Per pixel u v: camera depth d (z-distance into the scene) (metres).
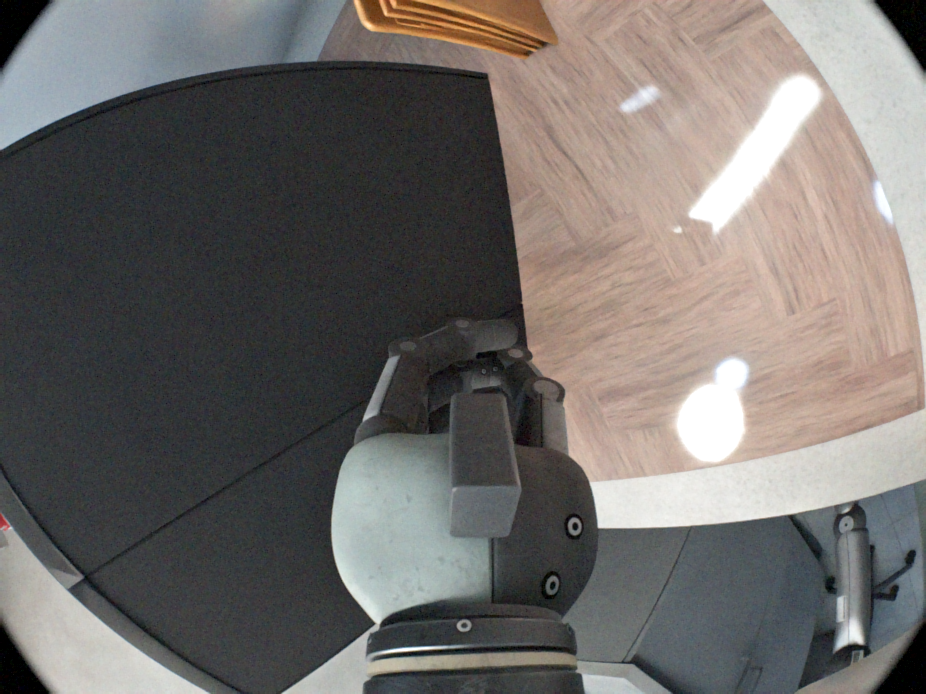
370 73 0.146
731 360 0.182
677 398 0.217
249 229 0.127
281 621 0.158
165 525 0.113
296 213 0.140
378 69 0.152
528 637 0.067
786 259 0.138
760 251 0.147
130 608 0.092
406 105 0.167
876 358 0.111
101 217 0.081
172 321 0.110
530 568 0.085
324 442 0.170
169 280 0.107
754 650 0.517
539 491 0.100
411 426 0.132
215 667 0.123
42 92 0.117
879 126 0.068
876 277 0.100
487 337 0.187
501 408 0.093
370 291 0.176
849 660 0.175
